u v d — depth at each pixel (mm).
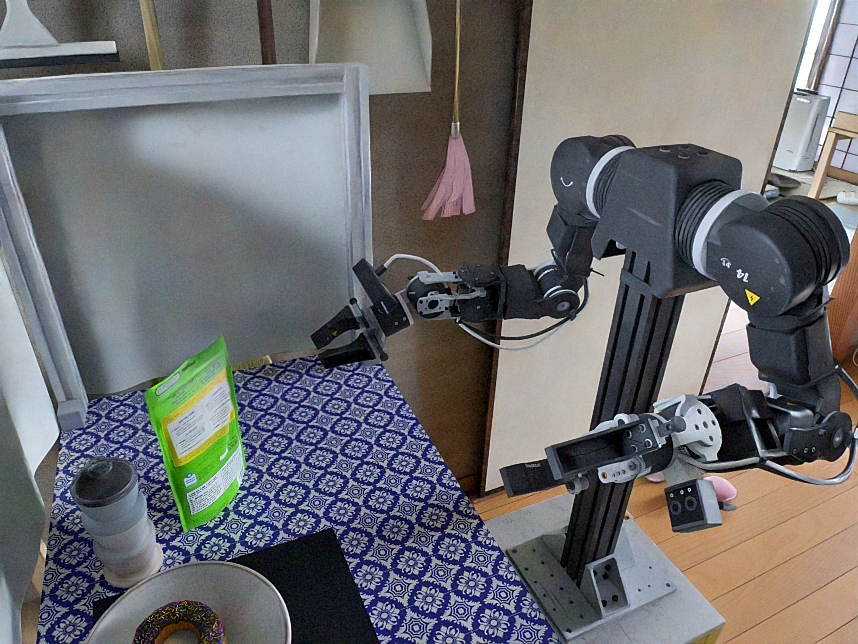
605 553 1024
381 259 1372
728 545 1723
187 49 1012
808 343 613
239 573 730
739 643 1460
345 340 1252
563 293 957
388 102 1205
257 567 787
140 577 762
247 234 1085
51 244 951
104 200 961
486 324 1601
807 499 1880
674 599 1044
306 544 821
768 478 1960
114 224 985
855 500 1876
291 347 1238
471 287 941
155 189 977
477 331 994
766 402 633
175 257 1042
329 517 868
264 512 873
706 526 537
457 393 1679
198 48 1018
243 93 907
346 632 711
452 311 992
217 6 1000
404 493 912
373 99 1189
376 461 970
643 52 1340
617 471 530
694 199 654
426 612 741
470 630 721
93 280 1002
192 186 997
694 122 1503
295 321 1208
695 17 1353
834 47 4915
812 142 5096
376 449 995
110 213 974
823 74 5050
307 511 877
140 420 1042
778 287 570
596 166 780
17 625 691
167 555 803
